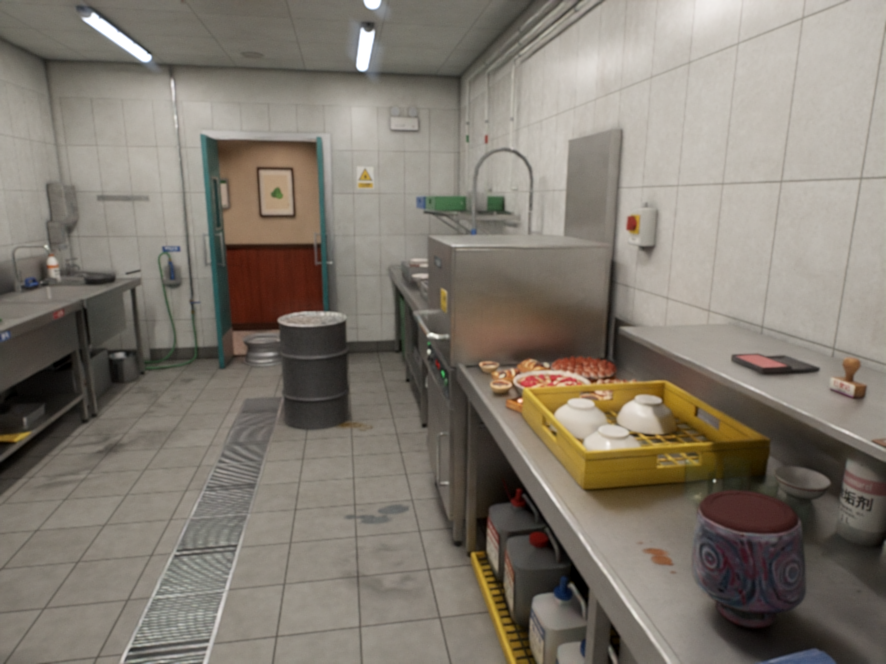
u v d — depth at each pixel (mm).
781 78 1552
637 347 2327
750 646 925
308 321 4048
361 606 2273
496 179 4425
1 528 2795
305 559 2567
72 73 5043
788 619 985
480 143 4889
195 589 2368
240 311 6945
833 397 1125
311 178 6748
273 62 5061
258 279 6898
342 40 4347
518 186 3883
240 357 5819
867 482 1170
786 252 1555
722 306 1826
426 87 5560
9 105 4433
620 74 2433
